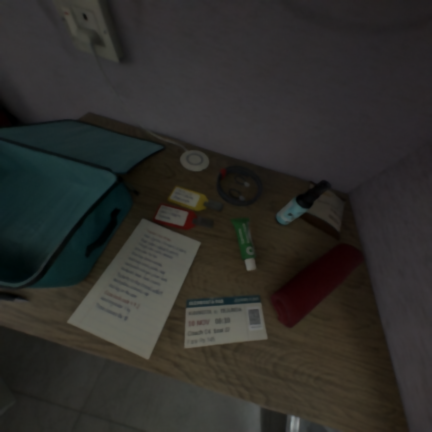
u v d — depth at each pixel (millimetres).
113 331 225
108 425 613
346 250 307
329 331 272
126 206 301
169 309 248
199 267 291
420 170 315
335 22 225
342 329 277
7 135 281
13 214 281
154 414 646
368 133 333
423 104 273
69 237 205
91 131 385
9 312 218
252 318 262
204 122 412
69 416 609
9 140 256
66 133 344
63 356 687
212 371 222
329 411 220
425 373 230
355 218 428
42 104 511
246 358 235
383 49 234
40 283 185
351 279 329
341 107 307
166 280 270
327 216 364
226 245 322
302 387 229
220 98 352
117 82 383
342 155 388
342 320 284
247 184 408
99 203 239
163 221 322
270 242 342
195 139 466
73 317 226
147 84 368
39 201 301
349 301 304
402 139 325
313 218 371
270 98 326
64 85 429
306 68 273
